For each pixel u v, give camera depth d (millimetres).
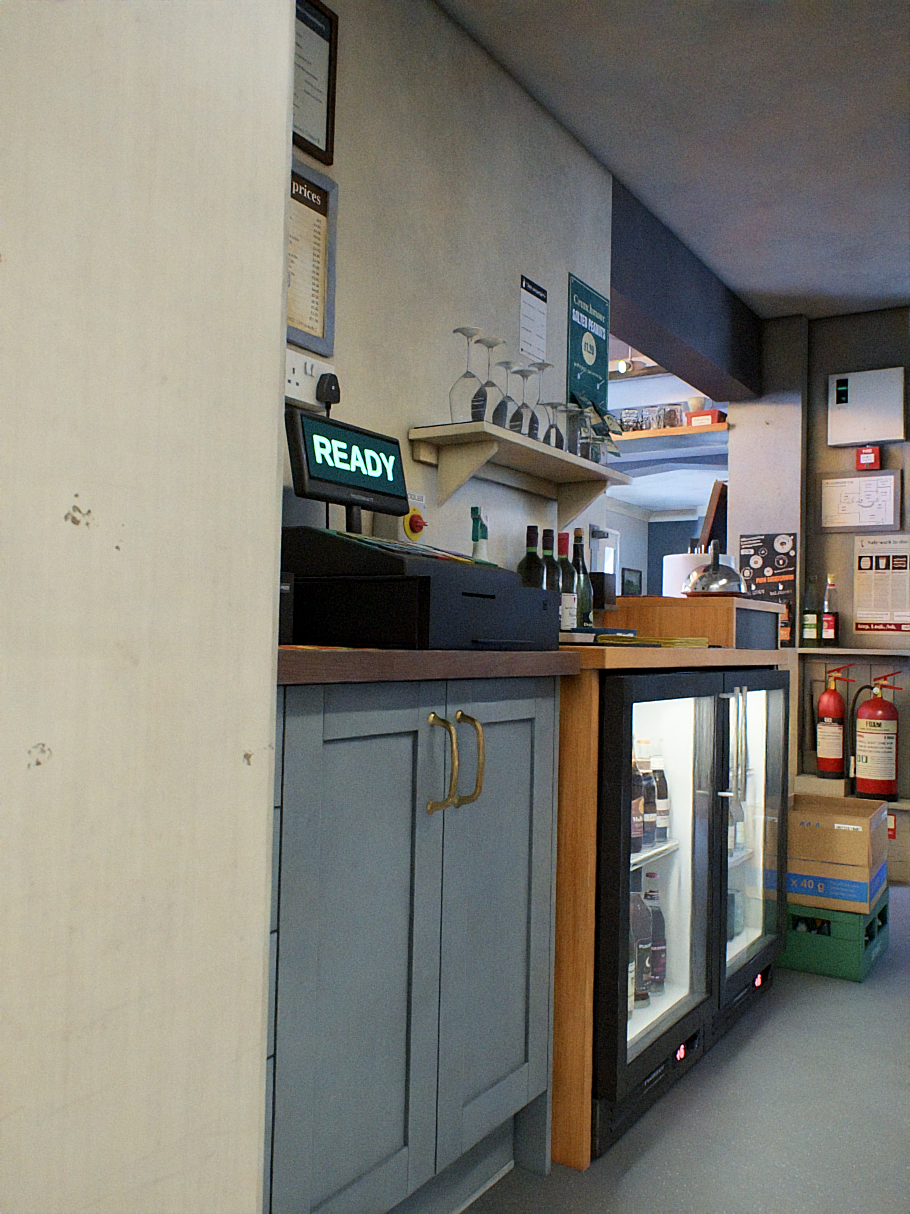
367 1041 1373
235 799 580
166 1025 538
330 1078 1307
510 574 1788
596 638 2537
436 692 1497
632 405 5655
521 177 2702
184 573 548
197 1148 557
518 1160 1824
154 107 529
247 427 587
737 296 4278
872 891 2948
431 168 2343
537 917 1765
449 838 1528
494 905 1657
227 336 574
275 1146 1209
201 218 557
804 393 4513
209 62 562
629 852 1866
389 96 2205
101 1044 503
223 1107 573
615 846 1841
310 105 1978
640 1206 1706
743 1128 1992
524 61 2585
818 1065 2302
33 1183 472
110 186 506
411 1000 1447
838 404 4403
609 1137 1878
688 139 2964
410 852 1456
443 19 2383
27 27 467
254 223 592
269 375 603
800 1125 2009
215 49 565
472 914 1599
